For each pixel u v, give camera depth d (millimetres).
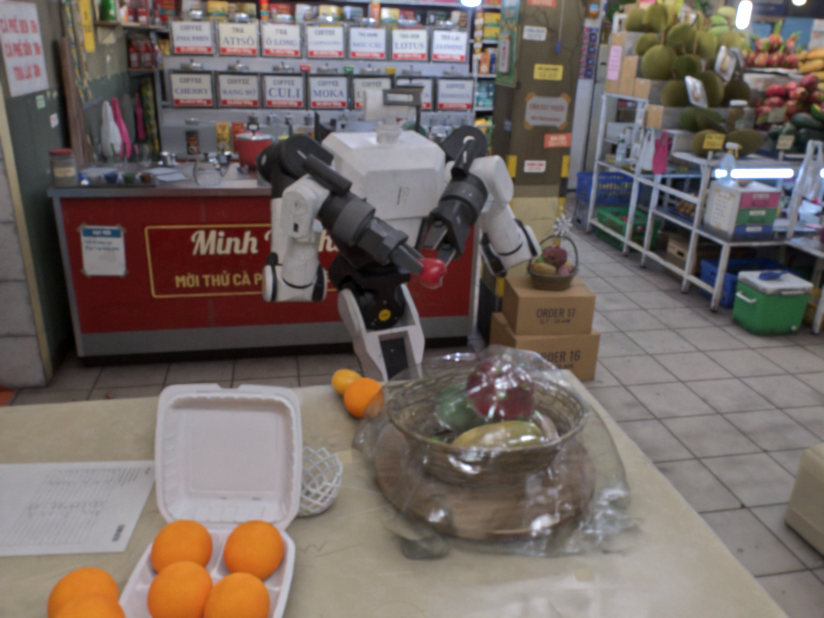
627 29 5035
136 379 3090
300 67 4763
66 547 931
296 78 4683
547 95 3073
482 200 1380
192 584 787
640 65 4848
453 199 1362
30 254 2872
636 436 2775
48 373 3031
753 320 3793
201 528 878
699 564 942
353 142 1527
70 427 1213
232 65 4618
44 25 3173
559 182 3237
